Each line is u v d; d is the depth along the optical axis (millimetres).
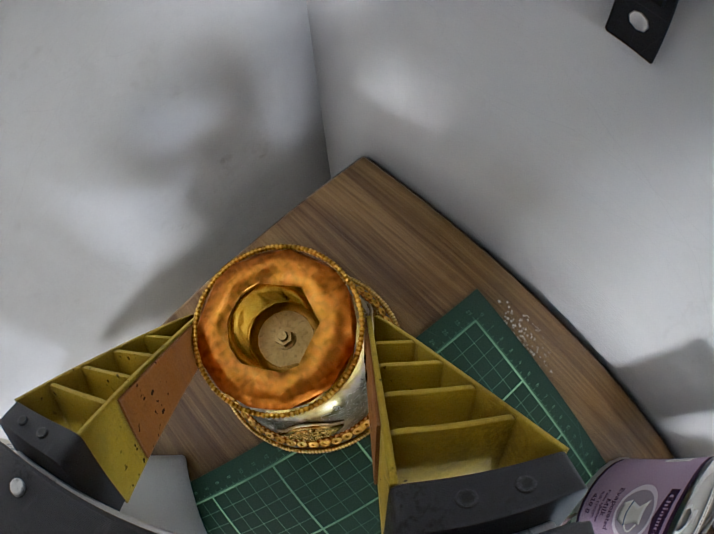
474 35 112
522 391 174
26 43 52
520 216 175
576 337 192
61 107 97
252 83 191
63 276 160
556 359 184
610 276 141
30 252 126
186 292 292
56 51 73
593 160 111
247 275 132
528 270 201
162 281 255
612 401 167
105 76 109
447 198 221
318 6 162
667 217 90
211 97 176
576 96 97
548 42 88
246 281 130
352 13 150
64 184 128
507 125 138
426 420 84
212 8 126
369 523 146
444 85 150
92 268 181
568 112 106
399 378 97
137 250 211
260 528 144
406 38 141
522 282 215
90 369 79
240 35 155
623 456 147
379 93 193
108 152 143
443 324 194
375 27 149
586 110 97
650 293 120
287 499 153
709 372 91
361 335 119
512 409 69
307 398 110
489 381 178
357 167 247
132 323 252
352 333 119
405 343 110
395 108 193
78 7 65
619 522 86
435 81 152
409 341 111
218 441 170
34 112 84
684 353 109
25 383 157
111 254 191
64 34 70
